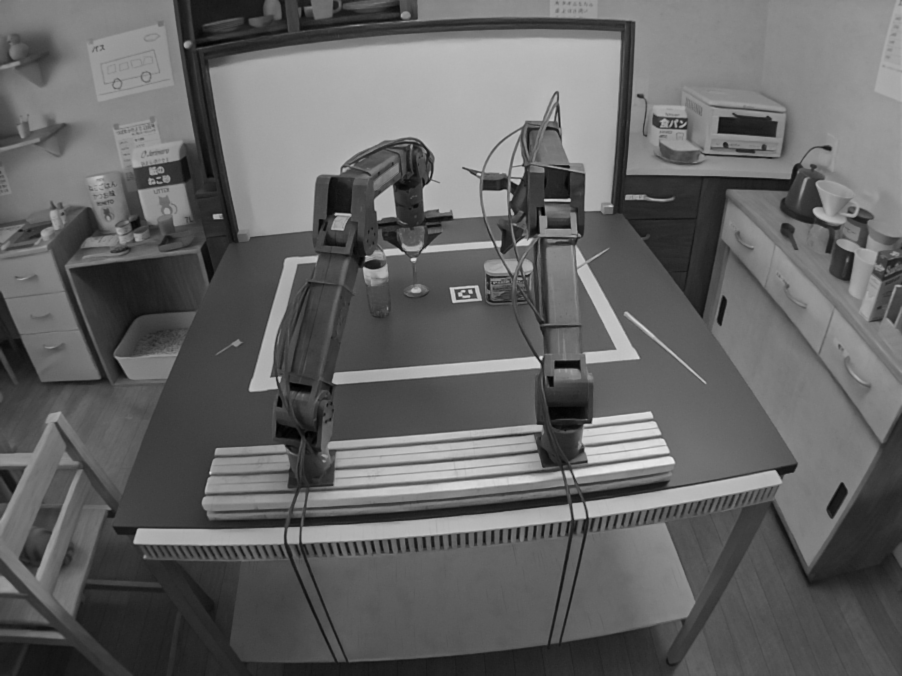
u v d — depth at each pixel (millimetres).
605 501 868
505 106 1515
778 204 1776
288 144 1524
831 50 1597
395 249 1551
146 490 903
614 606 1300
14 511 863
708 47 2031
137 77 1999
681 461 917
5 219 2279
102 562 1660
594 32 1409
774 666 1302
